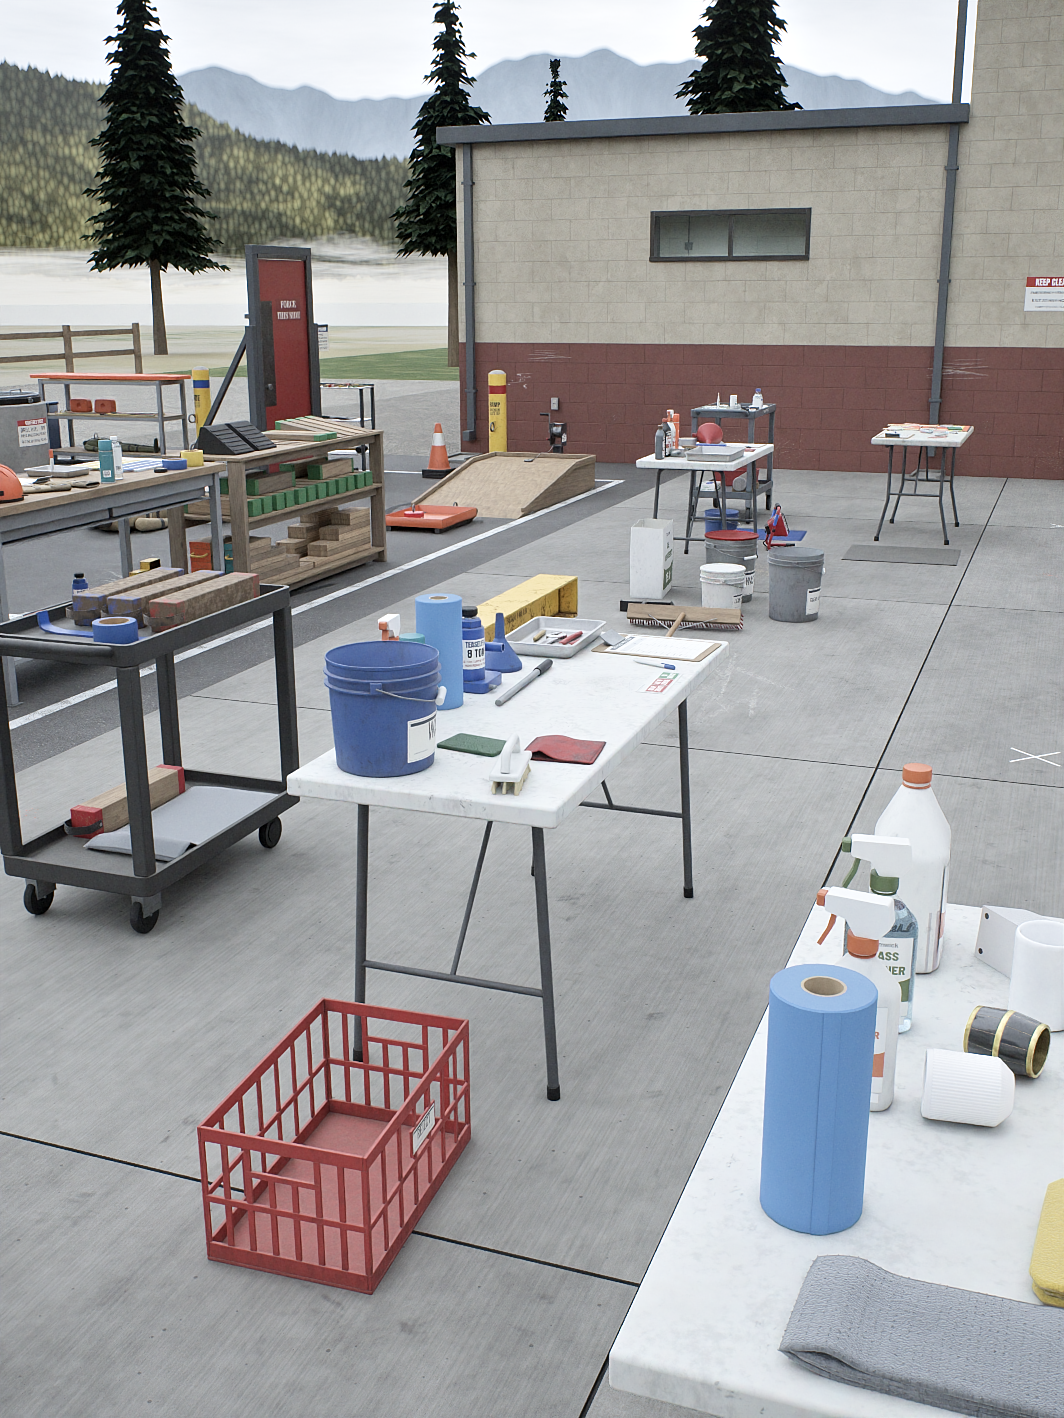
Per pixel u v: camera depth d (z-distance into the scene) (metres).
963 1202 1.584
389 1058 3.344
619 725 3.347
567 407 15.136
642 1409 2.284
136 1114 3.118
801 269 13.939
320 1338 2.444
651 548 8.298
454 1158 2.928
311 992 3.663
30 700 6.324
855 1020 1.464
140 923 3.966
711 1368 1.341
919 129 13.243
